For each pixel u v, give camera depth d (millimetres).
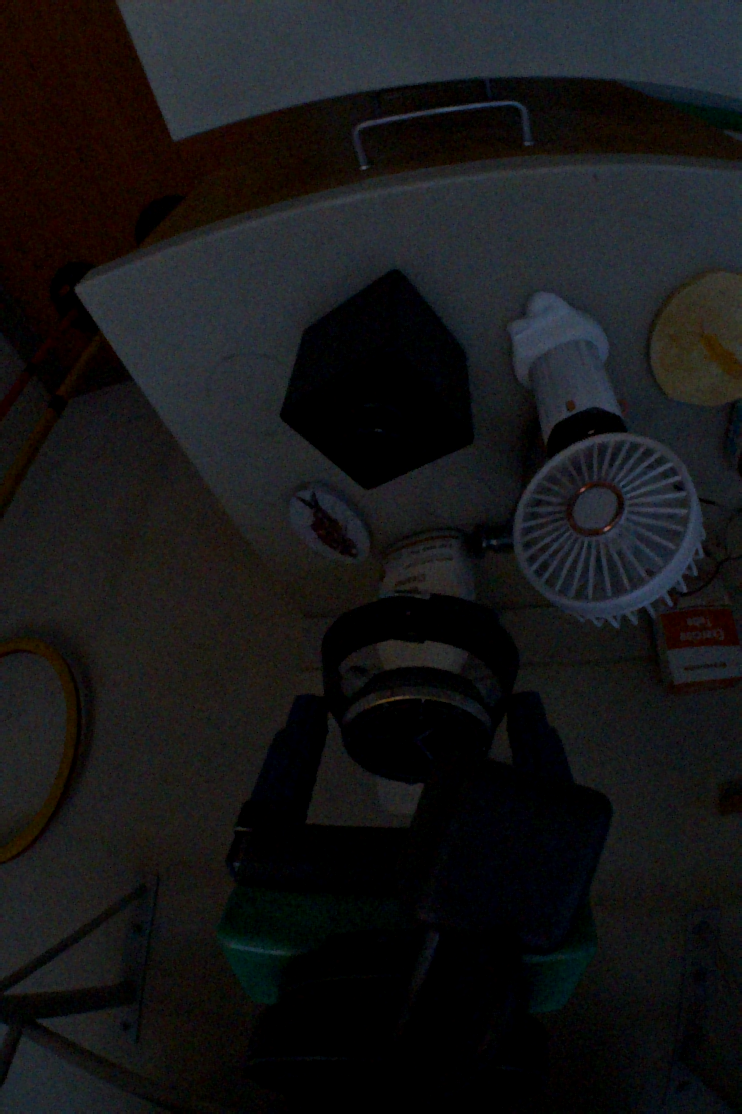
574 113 340
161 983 496
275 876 101
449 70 220
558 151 274
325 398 271
